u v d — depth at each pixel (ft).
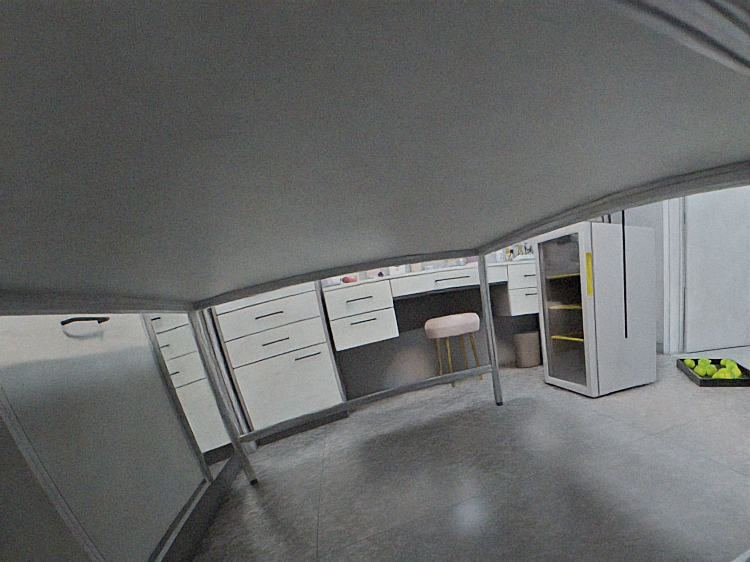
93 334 1.580
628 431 4.911
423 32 0.519
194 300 2.728
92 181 0.457
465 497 3.585
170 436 2.706
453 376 5.458
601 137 1.350
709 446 4.447
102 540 1.476
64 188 0.403
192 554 2.652
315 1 0.331
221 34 0.302
